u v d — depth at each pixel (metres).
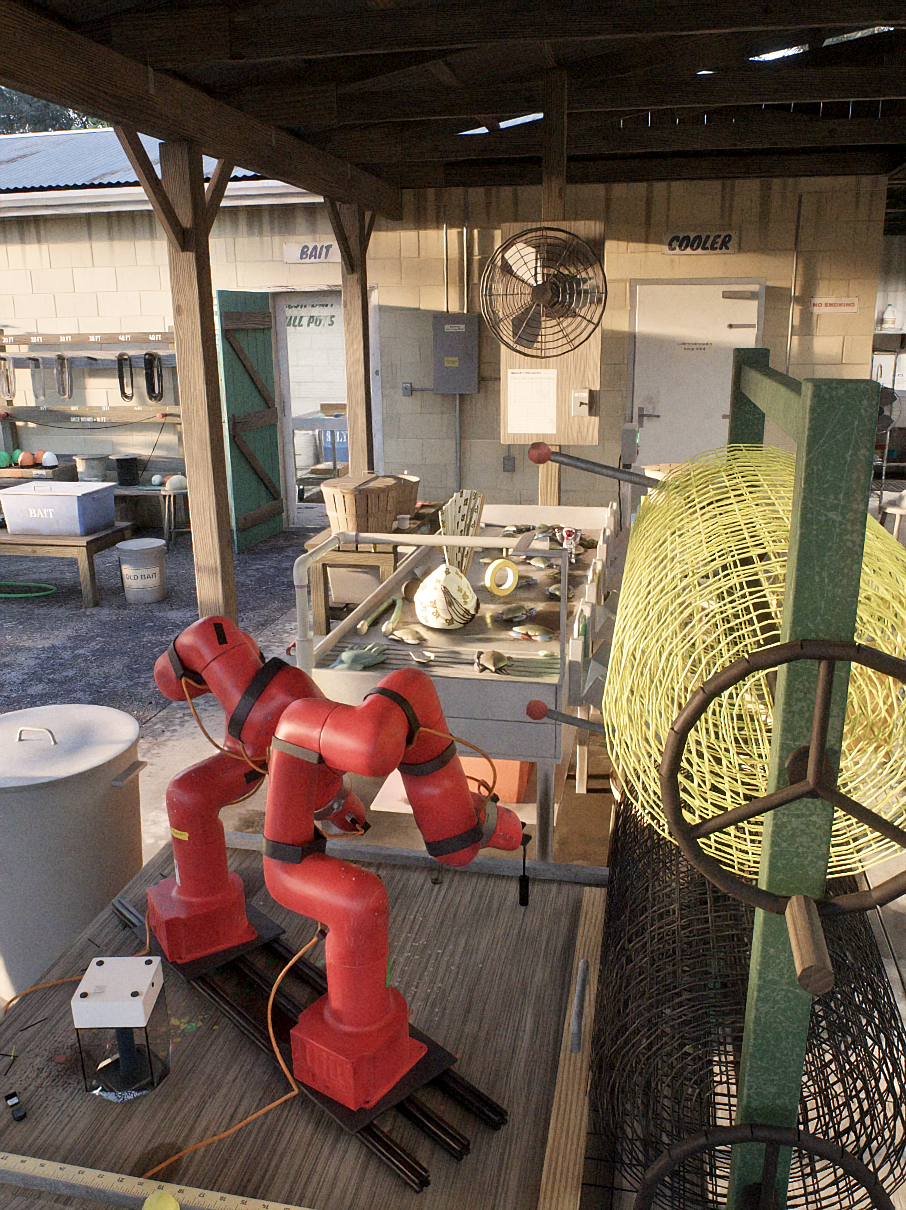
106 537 6.326
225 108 4.471
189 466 4.494
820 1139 0.833
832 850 0.898
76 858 2.480
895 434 10.906
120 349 8.326
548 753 2.277
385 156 6.158
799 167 6.863
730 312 7.250
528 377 4.281
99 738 2.615
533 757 2.287
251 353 7.688
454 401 7.896
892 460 10.897
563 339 4.206
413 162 7.353
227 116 4.496
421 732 1.232
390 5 4.312
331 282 7.813
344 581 5.706
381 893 1.189
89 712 2.791
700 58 5.656
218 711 4.582
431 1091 1.259
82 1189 1.095
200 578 4.647
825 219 6.991
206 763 1.495
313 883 1.197
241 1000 1.433
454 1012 1.404
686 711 0.741
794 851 0.798
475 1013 1.402
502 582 3.391
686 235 7.190
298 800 1.234
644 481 1.546
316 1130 1.198
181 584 6.809
